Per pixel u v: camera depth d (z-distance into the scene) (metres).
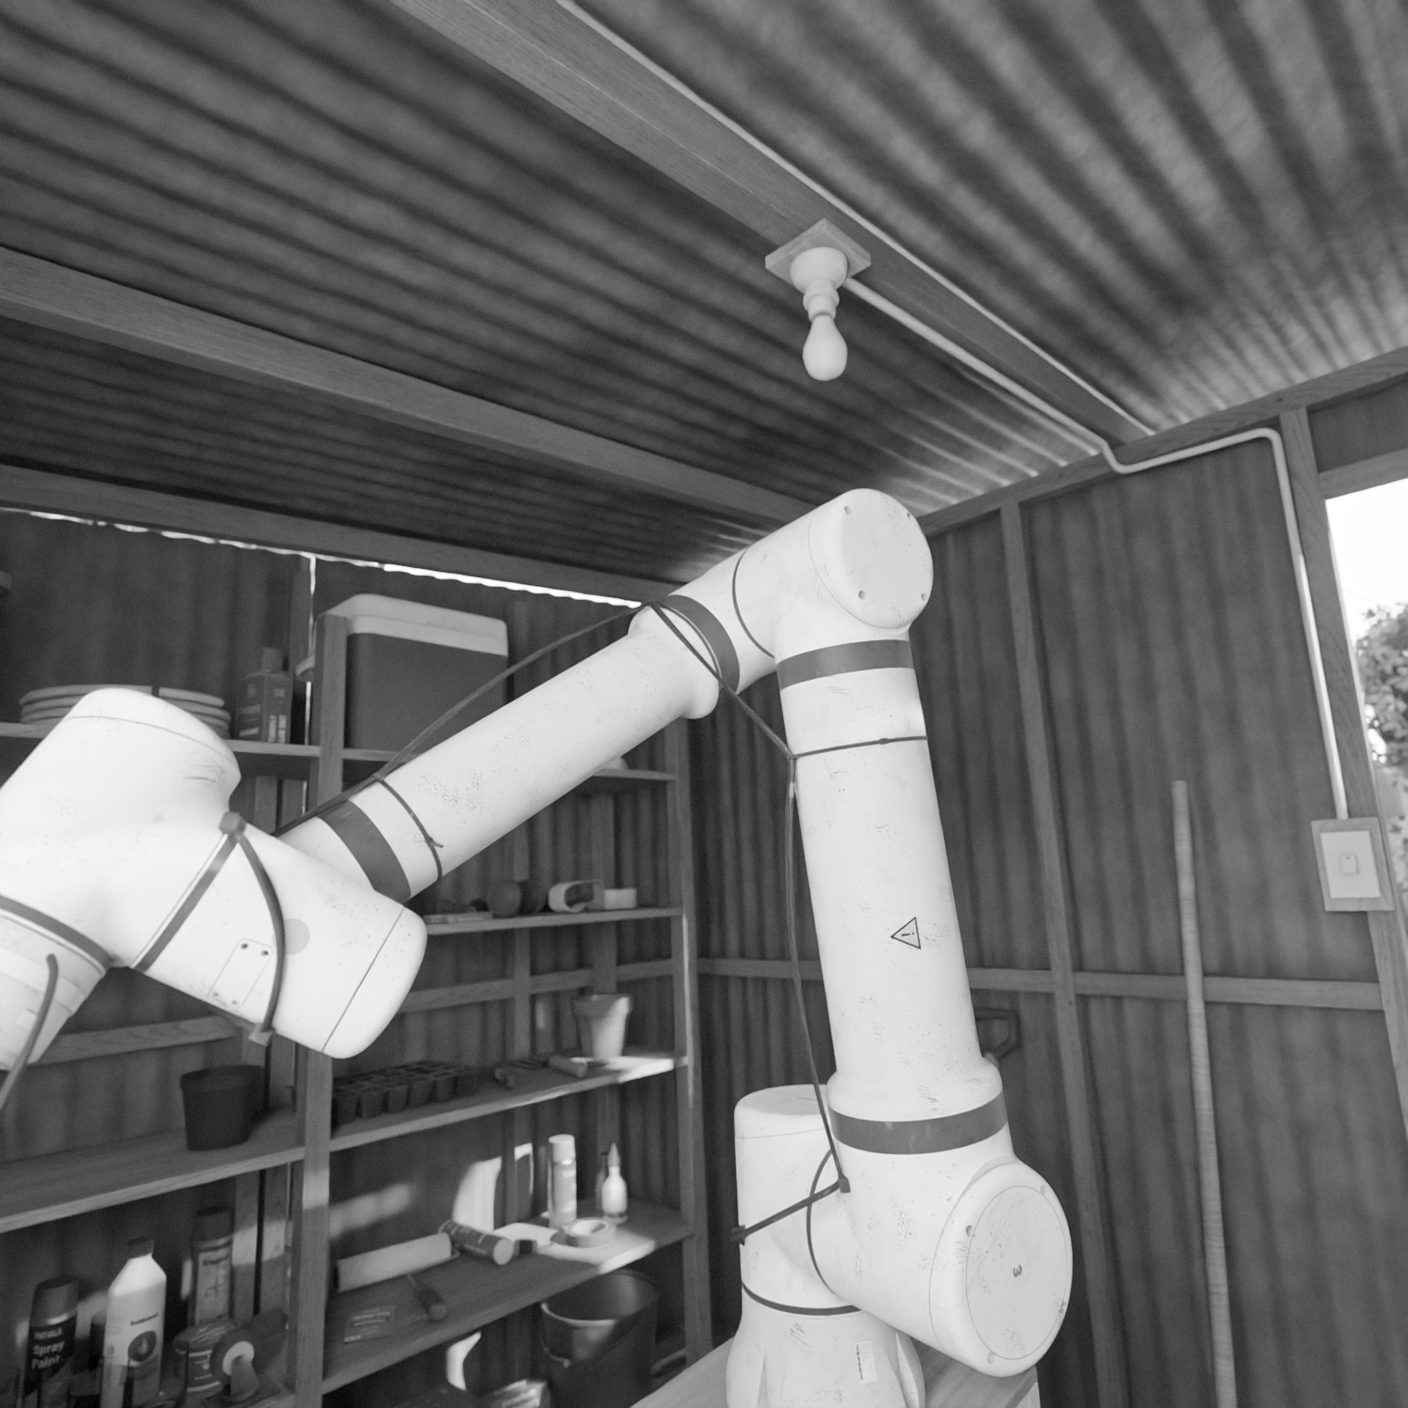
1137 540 1.984
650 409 1.794
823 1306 0.862
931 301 1.384
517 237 1.241
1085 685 2.030
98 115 0.972
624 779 2.273
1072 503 2.105
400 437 1.778
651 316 1.447
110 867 0.487
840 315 1.518
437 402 1.579
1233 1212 1.727
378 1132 1.659
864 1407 0.834
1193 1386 1.755
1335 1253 1.614
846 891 0.800
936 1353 0.990
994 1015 2.071
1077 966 1.965
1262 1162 1.705
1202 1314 1.745
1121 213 1.305
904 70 1.018
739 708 2.771
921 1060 0.769
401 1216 2.087
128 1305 1.465
